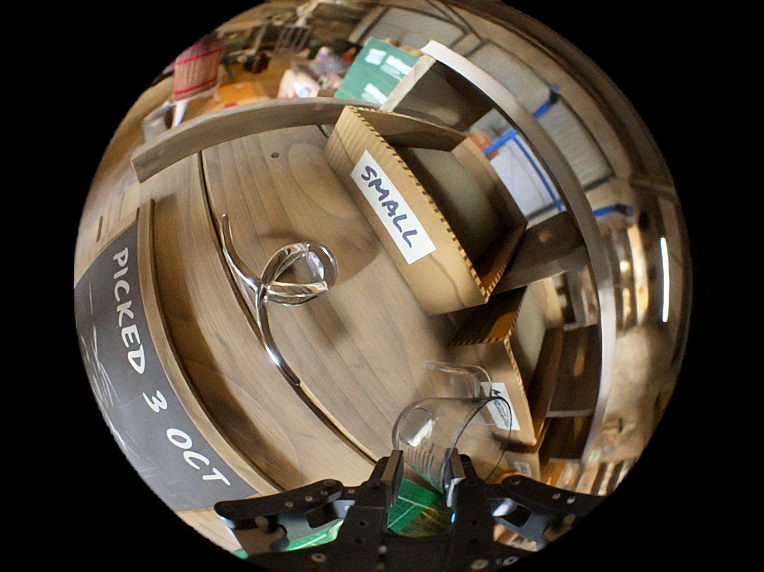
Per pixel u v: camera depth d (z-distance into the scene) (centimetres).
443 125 20.7
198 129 7.0
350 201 15.9
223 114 7.7
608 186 108.6
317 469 8.7
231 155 11.0
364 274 14.7
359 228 15.6
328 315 12.6
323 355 11.7
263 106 9.9
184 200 8.4
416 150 21.1
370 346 13.4
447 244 11.9
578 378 16.4
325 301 12.7
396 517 8.8
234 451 6.1
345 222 15.1
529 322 24.8
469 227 21.3
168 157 6.4
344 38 183.4
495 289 17.0
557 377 20.1
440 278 13.7
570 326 158.8
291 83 60.9
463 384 16.9
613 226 127.2
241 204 11.0
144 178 5.3
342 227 14.8
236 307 9.7
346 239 14.7
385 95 47.5
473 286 11.9
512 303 15.8
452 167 24.8
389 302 15.2
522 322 23.2
